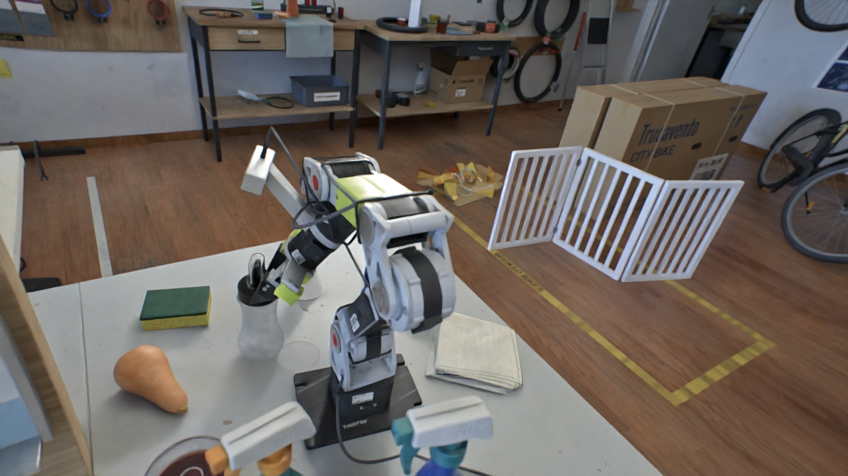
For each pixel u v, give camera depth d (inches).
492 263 103.97
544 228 111.51
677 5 211.92
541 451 27.46
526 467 26.52
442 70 166.35
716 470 68.05
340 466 25.30
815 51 168.94
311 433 18.46
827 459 72.75
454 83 157.42
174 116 133.88
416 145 156.56
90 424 25.83
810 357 90.72
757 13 178.86
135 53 121.67
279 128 150.99
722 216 99.18
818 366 88.97
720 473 67.76
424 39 136.86
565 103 215.83
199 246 96.97
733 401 79.08
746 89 137.81
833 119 140.93
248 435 16.62
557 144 172.25
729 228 131.31
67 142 123.88
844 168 121.76
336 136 154.79
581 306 95.04
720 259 116.82
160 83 127.93
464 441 17.25
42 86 116.05
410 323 18.54
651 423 73.25
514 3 173.62
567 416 29.71
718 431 73.65
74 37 113.77
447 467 17.10
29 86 114.98
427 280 18.44
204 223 104.05
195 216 105.93
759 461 70.37
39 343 18.96
